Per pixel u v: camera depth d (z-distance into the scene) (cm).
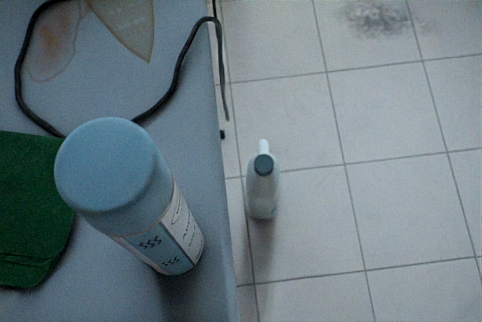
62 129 52.3
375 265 135.2
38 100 53.5
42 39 56.0
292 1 163.9
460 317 130.2
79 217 49.1
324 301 132.4
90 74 54.4
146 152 25.6
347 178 143.6
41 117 52.8
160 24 56.3
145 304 46.3
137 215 26.2
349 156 145.7
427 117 149.1
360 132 148.1
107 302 46.4
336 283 133.8
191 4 57.1
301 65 156.0
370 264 135.3
